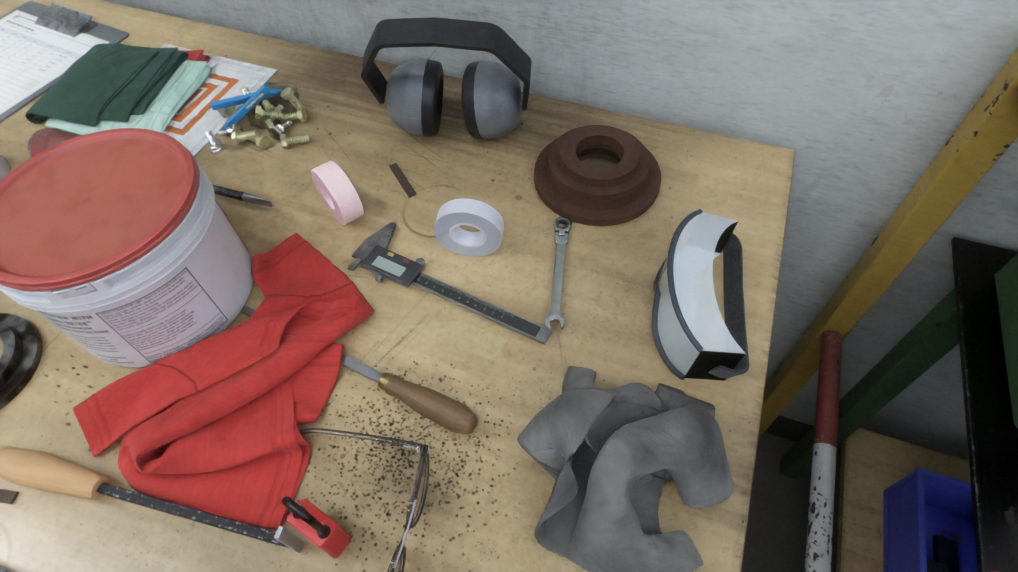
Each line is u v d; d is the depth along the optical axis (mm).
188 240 515
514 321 593
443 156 748
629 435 444
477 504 497
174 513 481
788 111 751
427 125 723
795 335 1085
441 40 608
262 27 961
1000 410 640
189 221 519
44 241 492
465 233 645
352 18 882
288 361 554
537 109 798
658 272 629
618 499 436
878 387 970
